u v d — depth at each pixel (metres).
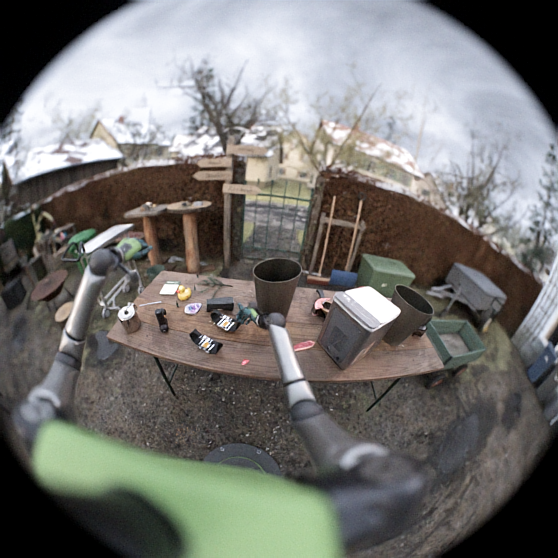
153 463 0.066
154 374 1.226
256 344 0.838
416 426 0.987
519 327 1.577
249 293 1.156
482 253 2.641
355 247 2.596
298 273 0.925
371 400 1.275
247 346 0.819
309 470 0.790
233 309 1.015
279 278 1.013
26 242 1.628
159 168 2.222
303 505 0.056
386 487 0.073
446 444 0.726
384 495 0.064
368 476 0.098
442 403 1.121
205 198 2.527
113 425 0.715
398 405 1.202
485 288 1.744
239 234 2.770
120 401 0.907
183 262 2.831
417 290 3.045
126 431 0.730
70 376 0.186
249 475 0.111
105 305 1.384
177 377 1.264
